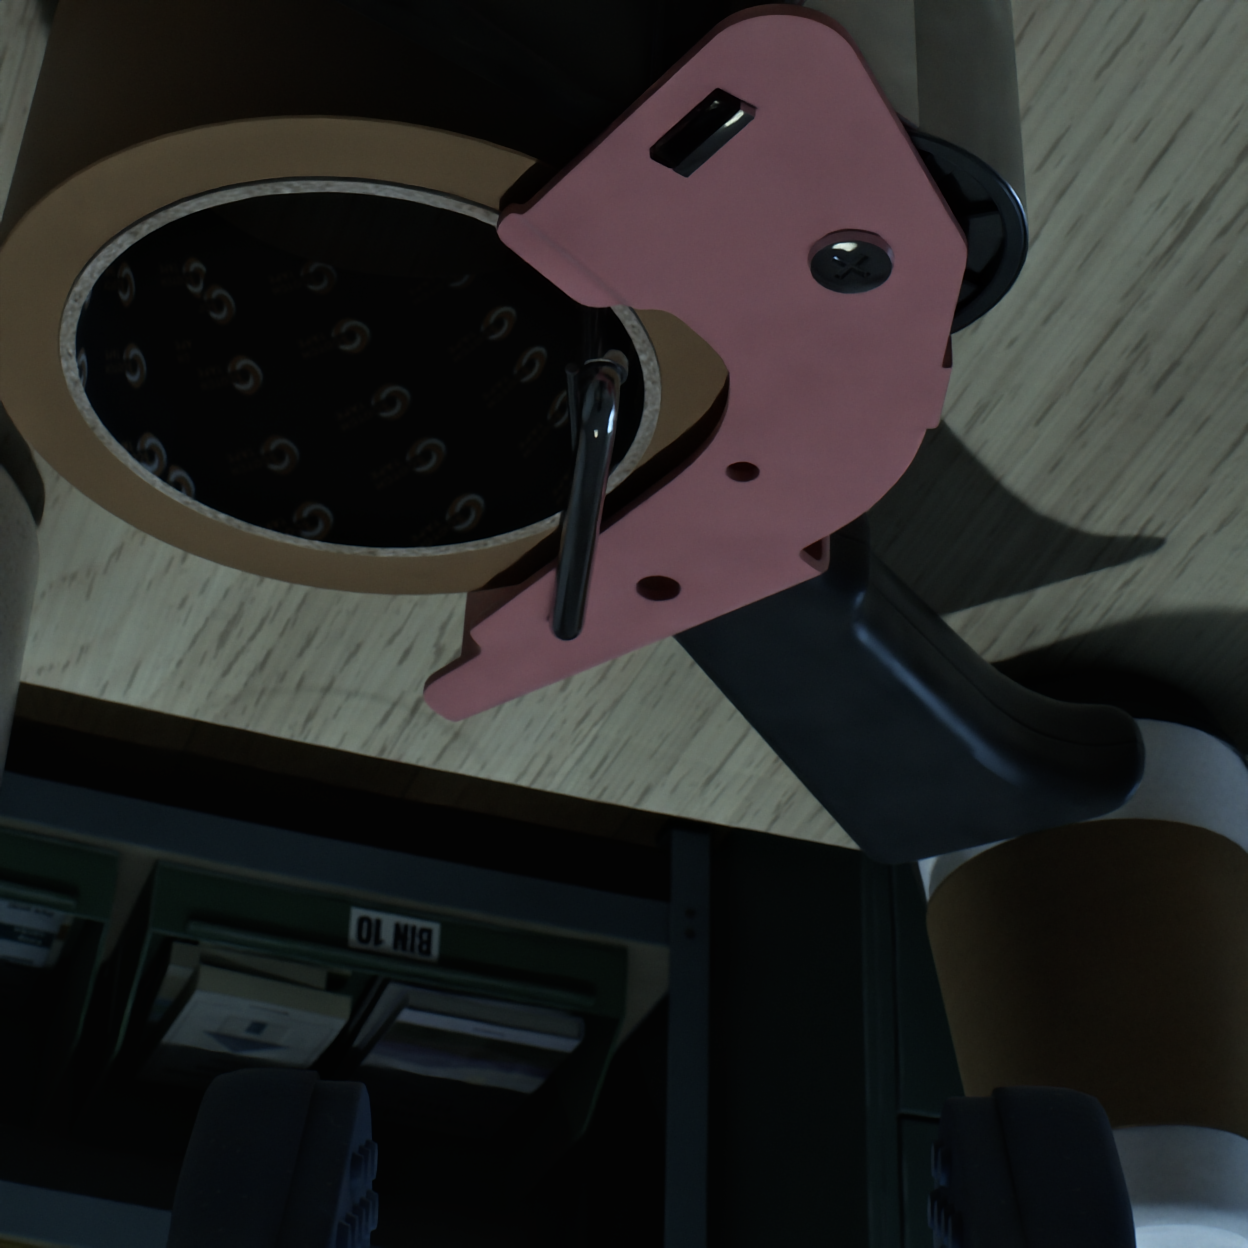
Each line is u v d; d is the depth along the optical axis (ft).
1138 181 1.372
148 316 1.305
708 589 1.274
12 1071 7.745
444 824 7.875
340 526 1.301
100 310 1.254
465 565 1.302
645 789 1.815
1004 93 1.121
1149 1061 1.511
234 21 1.141
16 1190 6.488
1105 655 1.682
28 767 7.748
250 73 1.116
